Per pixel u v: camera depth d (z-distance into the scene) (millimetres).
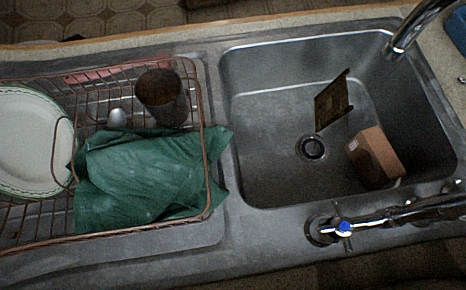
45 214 445
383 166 542
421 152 572
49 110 428
